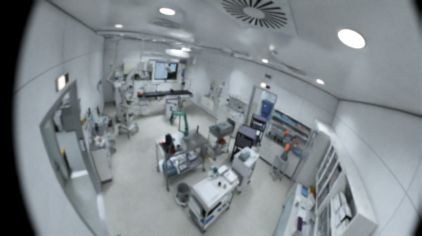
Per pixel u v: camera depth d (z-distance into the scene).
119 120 3.964
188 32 2.190
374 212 0.338
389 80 0.267
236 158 2.976
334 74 1.147
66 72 0.533
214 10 0.913
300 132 4.055
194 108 7.438
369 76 0.494
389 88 0.313
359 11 0.186
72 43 0.600
